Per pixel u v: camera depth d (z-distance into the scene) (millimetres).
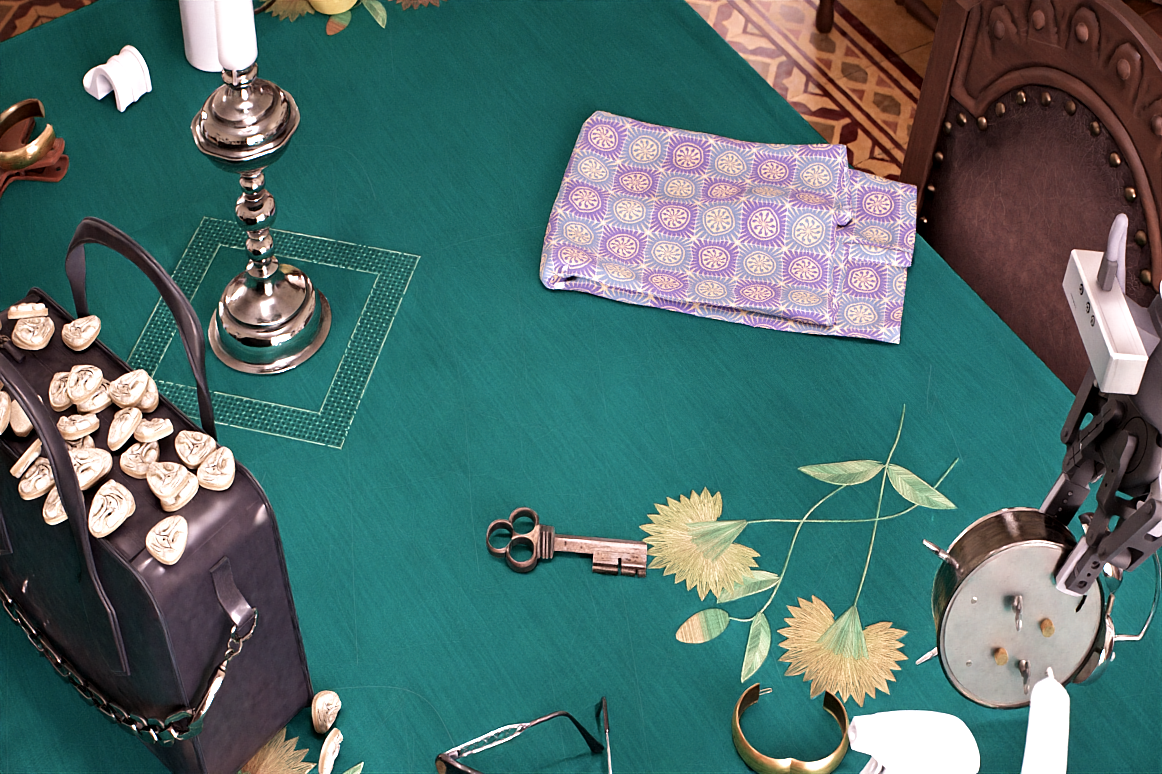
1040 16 1484
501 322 1513
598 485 1407
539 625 1321
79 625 1190
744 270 1557
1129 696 1314
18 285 1518
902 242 1589
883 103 3045
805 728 1280
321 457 1409
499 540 1368
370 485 1394
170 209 1586
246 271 1484
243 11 1277
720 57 1760
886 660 1320
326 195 1606
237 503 1117
